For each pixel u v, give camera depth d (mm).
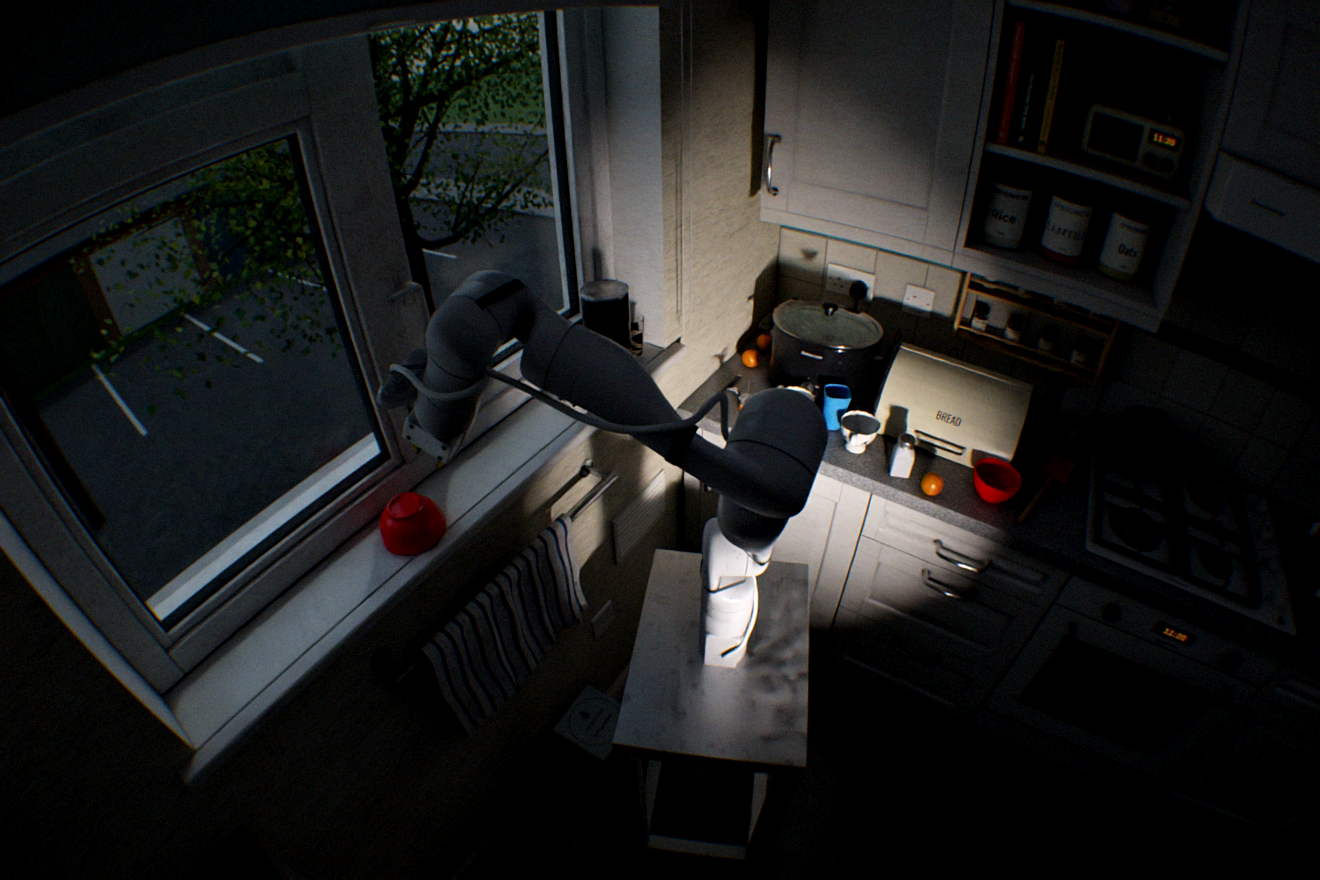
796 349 1508
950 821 1531
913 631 1546
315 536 913
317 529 923
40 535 523
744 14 1193
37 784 455
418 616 1001
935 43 999
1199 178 839
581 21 999
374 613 863
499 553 1147
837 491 1445
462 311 534
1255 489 1257
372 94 740
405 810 1131
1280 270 985
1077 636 1236
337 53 657
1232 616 971
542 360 549
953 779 1633
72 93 329
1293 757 971
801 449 543
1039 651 1325
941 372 1402
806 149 1287
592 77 1073
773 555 1701
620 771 1090
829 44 1115
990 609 1366
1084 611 1193
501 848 1535
